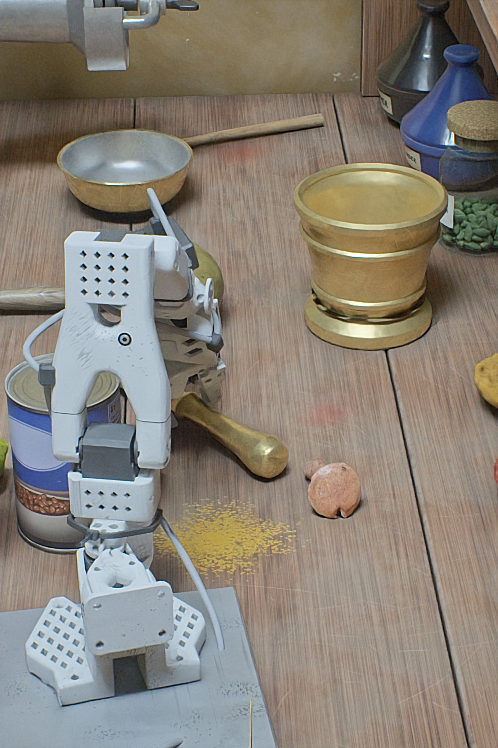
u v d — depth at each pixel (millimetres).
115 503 1124
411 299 1473
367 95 1931
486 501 1295
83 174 1722
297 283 1578
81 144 1721
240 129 1832
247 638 1152
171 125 1875
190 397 1366
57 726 1082
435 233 1460
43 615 1147
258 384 1435
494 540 1255
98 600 1054
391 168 1507
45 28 1590
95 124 1879
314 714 1105
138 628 1071
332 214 1511
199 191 1739
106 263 1069
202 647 1143
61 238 1657
